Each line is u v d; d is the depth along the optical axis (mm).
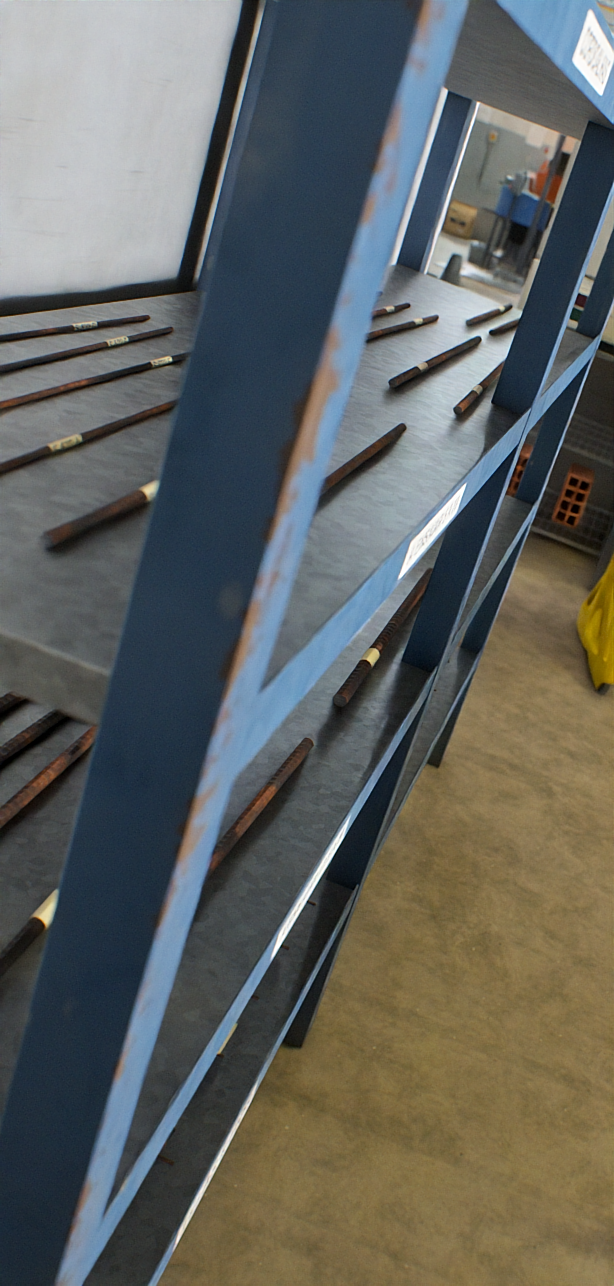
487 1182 1595
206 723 463
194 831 492
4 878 883
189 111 1224
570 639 3553
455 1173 1590
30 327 973
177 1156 1126
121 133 1107
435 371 1401
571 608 3808
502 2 469
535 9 534
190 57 1181
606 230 3659
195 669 456
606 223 3652
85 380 879
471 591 1780
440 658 1461
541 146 15093
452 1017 1866
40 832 944
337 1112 1615
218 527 435
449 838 2332
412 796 2426
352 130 382
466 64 1060
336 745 1229
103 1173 586
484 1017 1892
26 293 1052
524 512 2273
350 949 1929
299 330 406
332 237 394
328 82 378
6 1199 568
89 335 1014
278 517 431
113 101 1071
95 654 531
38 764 1024
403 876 2163
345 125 382
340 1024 1768
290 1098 1608
